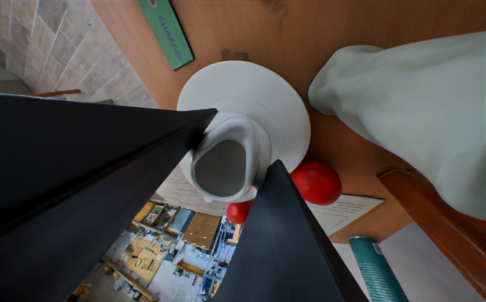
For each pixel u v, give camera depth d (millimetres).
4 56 1407
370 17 70
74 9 854
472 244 61
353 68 60
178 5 90
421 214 84
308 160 161
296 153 133
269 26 86
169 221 3332
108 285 2761
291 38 88
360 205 191
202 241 2791
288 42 90
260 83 97
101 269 3011
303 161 165
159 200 4043
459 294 292
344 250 463
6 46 1281
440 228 73
